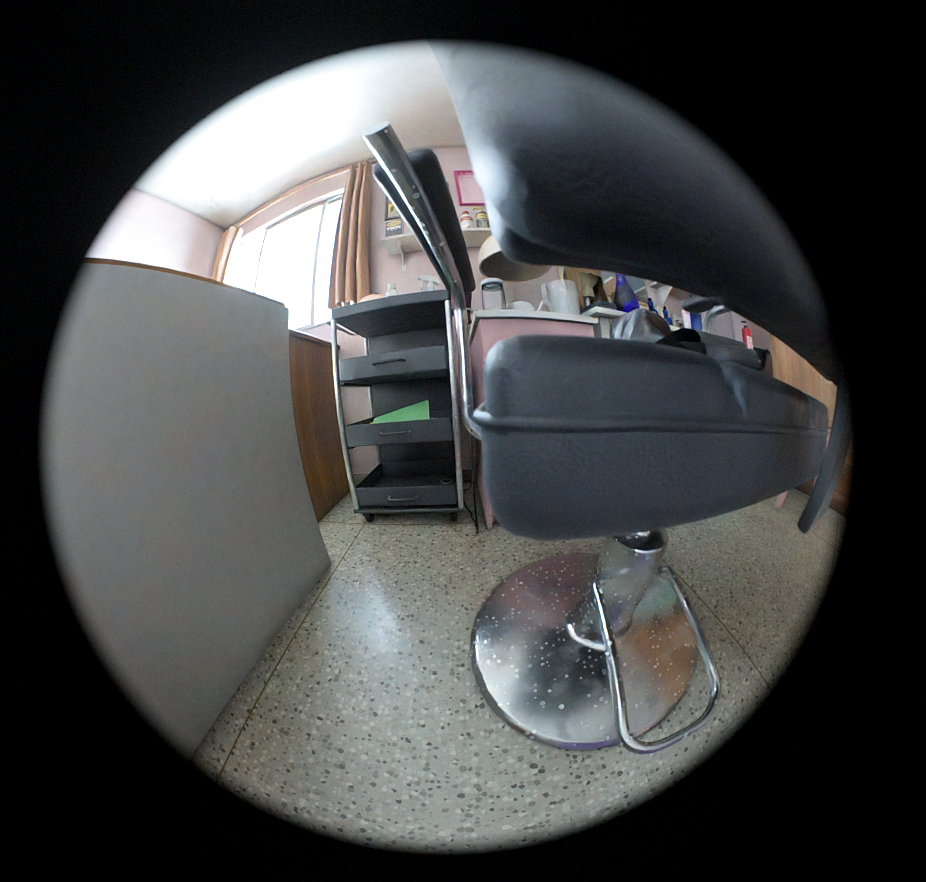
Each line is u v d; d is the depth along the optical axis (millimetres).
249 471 365
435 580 560
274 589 369
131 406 106
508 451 87
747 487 52
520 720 171
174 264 480
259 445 398
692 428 60
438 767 102
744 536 305
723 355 72
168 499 173
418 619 431
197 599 174
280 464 463
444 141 624
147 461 139
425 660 323
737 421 50
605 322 594
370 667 298
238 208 654
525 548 656
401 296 635
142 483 126
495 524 814
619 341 69
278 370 448
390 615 441
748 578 173
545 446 79
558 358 73
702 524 488
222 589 236
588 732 108
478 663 300
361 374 703
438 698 239
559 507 82
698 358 57
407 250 938
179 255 481
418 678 282
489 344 626
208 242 694
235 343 307
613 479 74
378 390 1036
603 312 557
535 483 84
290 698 182
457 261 278
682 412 63
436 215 169
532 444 81
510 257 70
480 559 633
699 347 141
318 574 544
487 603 450
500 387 82
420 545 722
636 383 67
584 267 63
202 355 234
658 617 258
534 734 139
